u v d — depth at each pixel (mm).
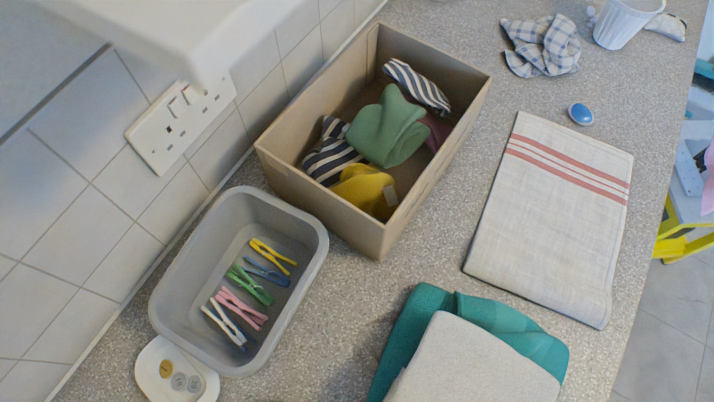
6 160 290
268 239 560
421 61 586
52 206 349
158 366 478
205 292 521
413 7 781
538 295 507
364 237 493
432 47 552
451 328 432
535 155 615
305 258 544
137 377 460
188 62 118
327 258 551
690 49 737
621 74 703
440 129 601
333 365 488
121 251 469
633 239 555
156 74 389
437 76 590
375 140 504
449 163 613
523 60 711
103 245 435
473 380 391
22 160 302
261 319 500
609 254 537
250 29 134
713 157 709
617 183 589
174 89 412
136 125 391
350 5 674
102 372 480
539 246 547
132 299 524
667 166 611
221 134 542
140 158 427
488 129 644
